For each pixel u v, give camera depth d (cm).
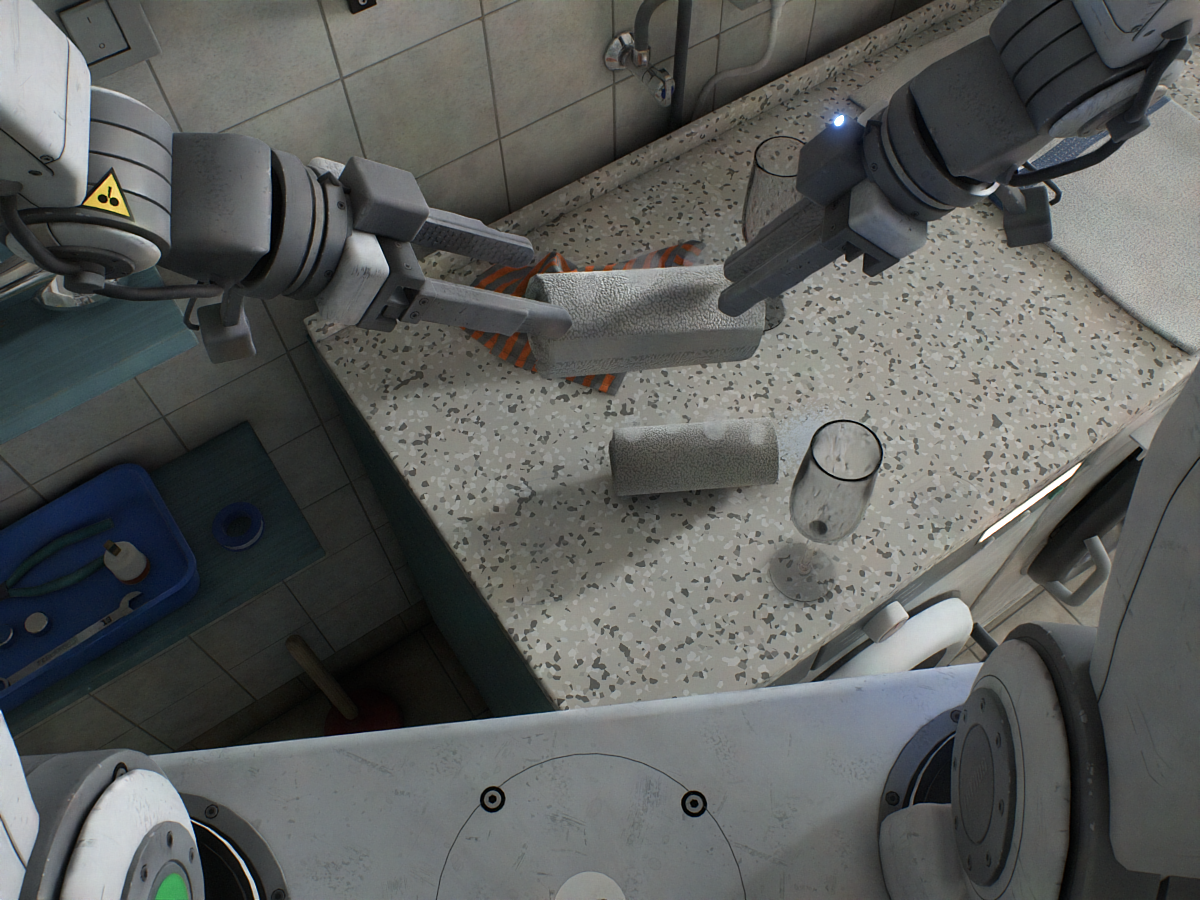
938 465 95.6
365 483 139.6
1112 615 27.3
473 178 109.0
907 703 43.5
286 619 154.0
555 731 43.4
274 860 40.9
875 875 39.9
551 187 117.5
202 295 43.5
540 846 41.0
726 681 85.3
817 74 122.9
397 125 97.8
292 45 85.0
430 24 91.5
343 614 163.4
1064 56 41.2
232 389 111.0
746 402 100.2
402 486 103.0
